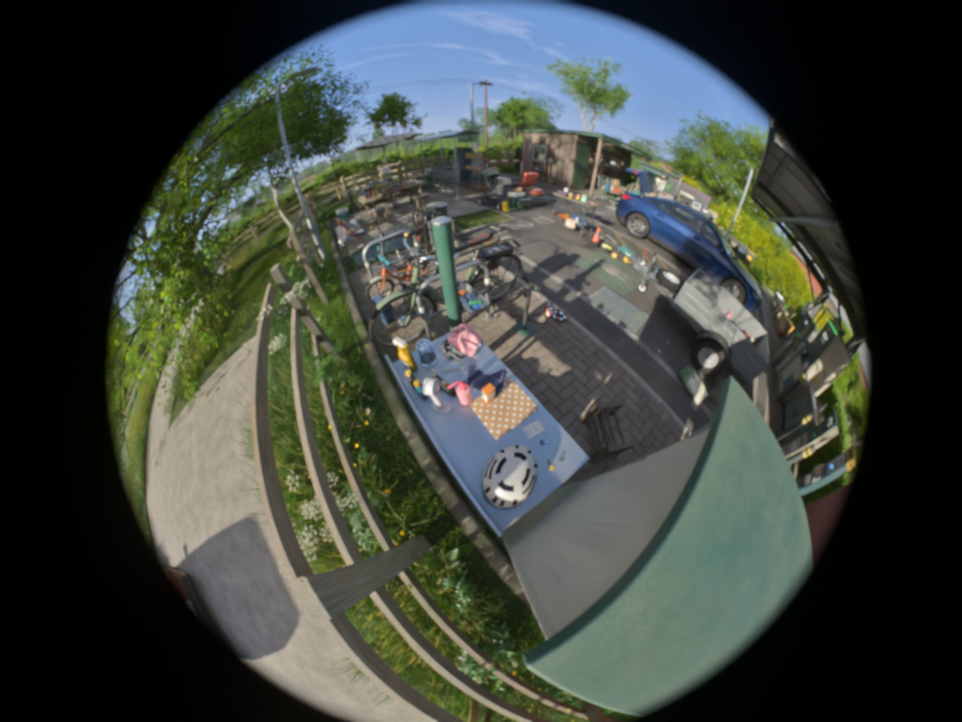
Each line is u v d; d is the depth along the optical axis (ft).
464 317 8.517
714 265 9.803
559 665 0.237
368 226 15.542
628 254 11.865
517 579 3.688
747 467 0.570
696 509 0.513
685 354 7.576
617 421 5.419
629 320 8.549
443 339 4.191
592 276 10.329
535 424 3.260
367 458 4.911
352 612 2.620
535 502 2.649
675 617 0.261
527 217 15.028
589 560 0.900
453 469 2.656
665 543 0.462
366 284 10.140
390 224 15.160
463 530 4.388
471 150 18.881
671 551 0.439
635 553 0.665
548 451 3.037
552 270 10.467
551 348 7.660
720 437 0.681
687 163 22.145
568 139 17.884
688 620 0.226
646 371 7.107
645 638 0.241
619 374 7.050
